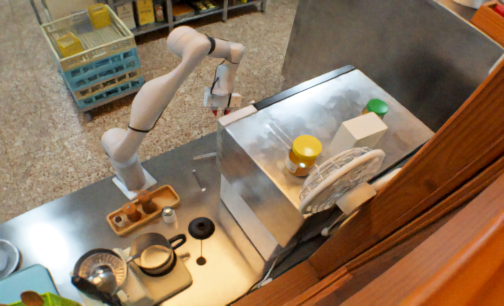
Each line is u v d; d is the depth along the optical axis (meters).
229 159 0.955
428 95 1.083
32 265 1.092
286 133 0.870
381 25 1.100
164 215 1.199
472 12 0.881
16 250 1.119
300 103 0.934
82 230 1.213
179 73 0.945
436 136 0.393
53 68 2.762
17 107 2.490
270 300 0.873
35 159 2.247
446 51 0.949
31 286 1.059
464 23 0.852
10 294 1.030
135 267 1.105
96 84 2.254
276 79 2.903
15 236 1.165
